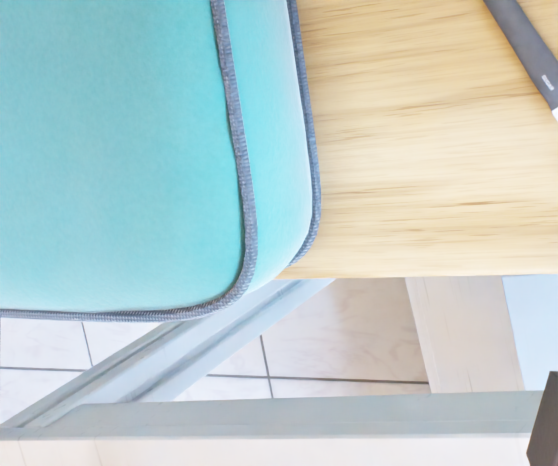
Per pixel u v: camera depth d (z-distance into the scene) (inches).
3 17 15.20
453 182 15.71
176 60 14.08
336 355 55.69
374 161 16.25
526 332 39.29
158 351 28.21
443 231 16.02
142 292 15.72
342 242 16.95
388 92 15.80
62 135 15.31
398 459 18.79
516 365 44.27
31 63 15.20
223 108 14.23
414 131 15.78
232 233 14.74
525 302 38.96
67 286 16.28
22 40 15.15
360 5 15.61
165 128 14.41
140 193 14.92
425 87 15.49
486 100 15.09
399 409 20.04
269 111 14.86
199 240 14.80
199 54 14.04
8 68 15.44
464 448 18.06
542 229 15.25
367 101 16.01
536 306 38.79
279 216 15.22
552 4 14.25
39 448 23.43
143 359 27.67
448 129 15.50
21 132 15.68
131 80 14.41
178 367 29.33
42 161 15.65
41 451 23.42
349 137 16.34
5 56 15.40
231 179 14.48
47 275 16.35
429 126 15.63
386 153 16.11
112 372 27.08
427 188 15.94
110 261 15.60
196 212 14.66
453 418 18.99
